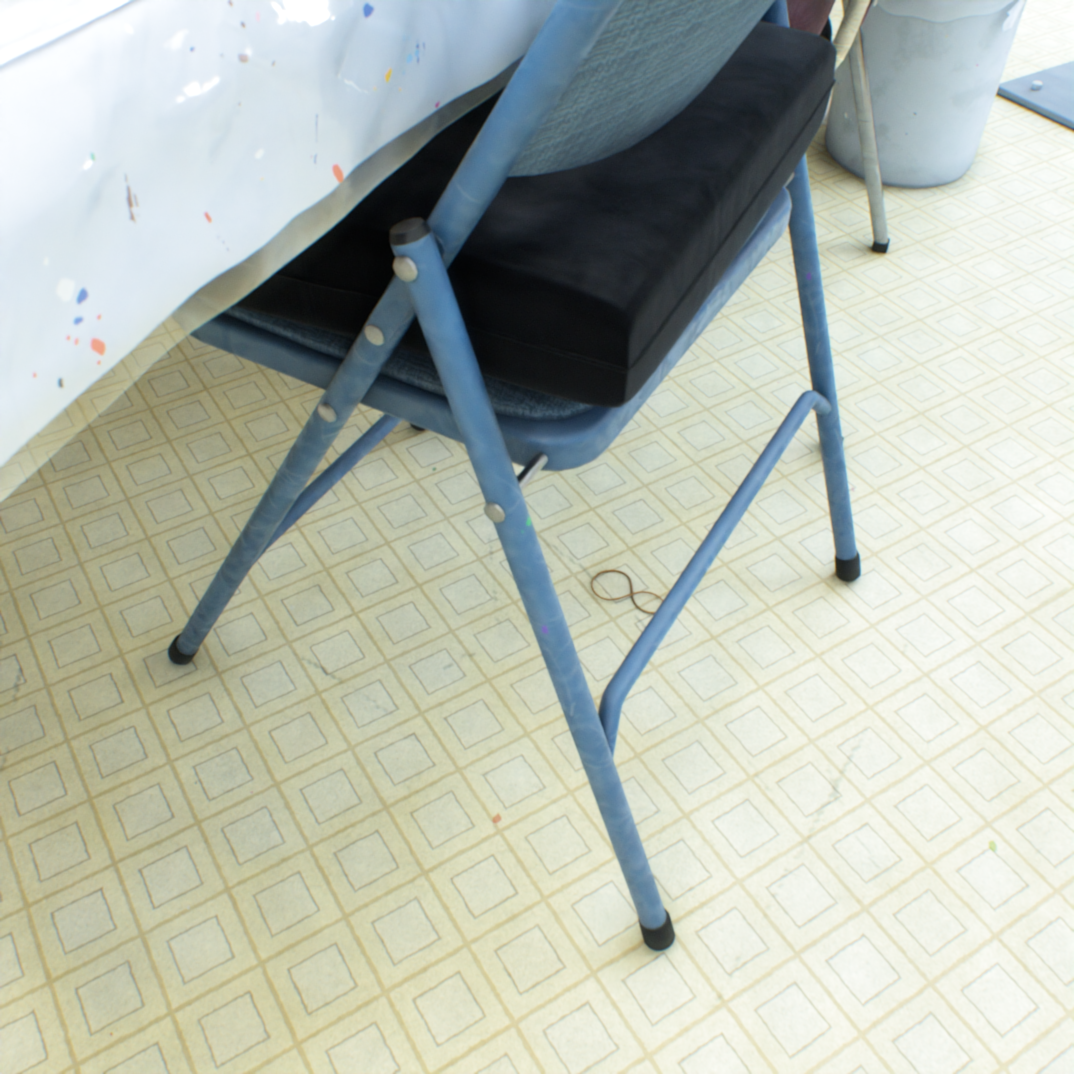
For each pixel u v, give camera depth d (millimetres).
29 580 1154
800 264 942
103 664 1076
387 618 1118
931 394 1375
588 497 1243
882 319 1490
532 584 648
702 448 1303
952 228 1658
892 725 1026
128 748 1008
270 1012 841
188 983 856
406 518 1220
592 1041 826
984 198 1723
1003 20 1569
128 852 935
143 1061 815
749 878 918
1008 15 1569
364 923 890
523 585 650
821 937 882
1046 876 919
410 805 966
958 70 1602
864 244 1626
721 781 983
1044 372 1407
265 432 1324
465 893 909
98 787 979
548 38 443
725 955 872
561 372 591
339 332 655
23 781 984
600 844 940
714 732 1020
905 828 951
